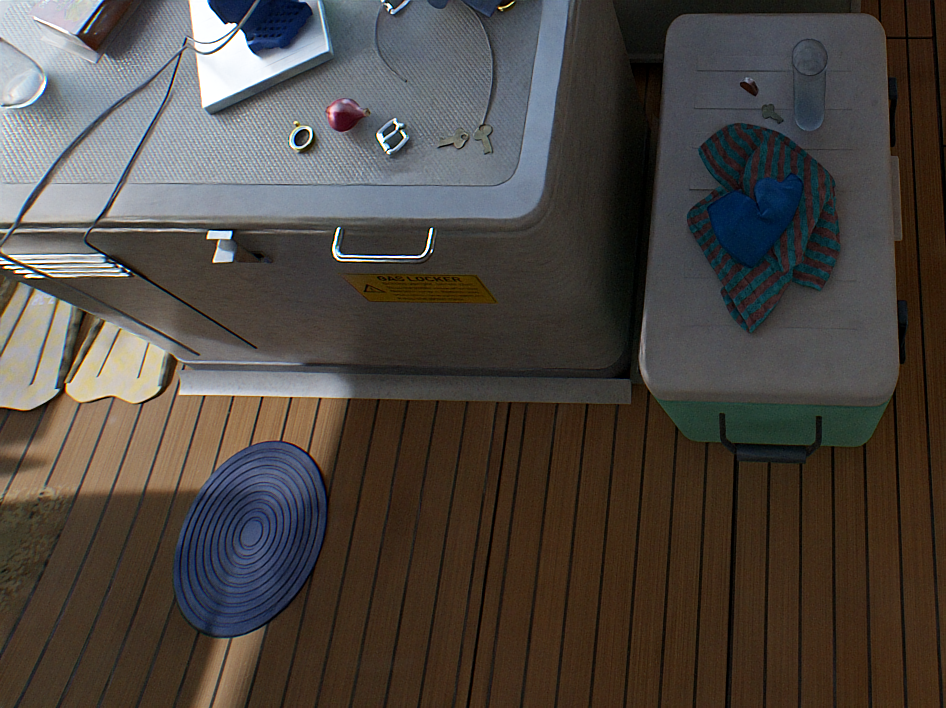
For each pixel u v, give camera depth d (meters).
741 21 1.524
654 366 1.292
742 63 1.488
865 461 1.566
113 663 1.523
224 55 1.222
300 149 1.166
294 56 1.214
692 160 1.422
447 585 1.528
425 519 1.574
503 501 1.578
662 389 1.284
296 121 1.180
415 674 1.477
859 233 1.354
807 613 1.476
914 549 1.505
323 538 1.569
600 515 1.558
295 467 1.622
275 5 1.229
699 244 1.358
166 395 1.695
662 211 1.389
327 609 1.526
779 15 1.526
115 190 1.165
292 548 1.566
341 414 1.659
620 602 1.501
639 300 1.692
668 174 1.414
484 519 1.568
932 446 1.570
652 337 1.309
